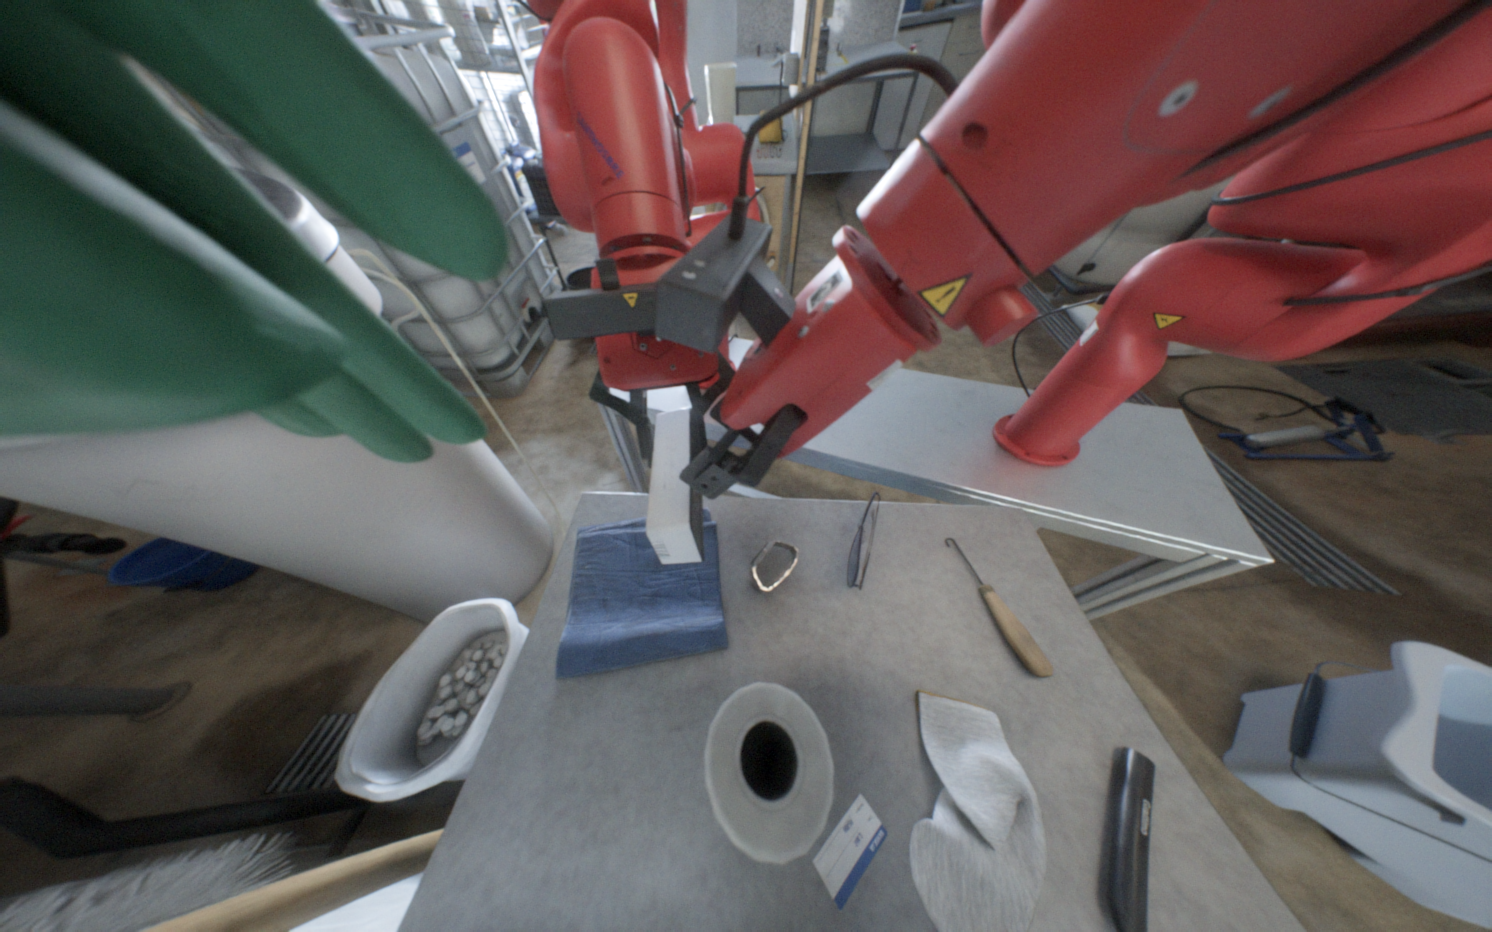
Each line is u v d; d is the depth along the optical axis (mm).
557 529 1536
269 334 88
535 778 379
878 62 180
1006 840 346
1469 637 1280
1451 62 358
